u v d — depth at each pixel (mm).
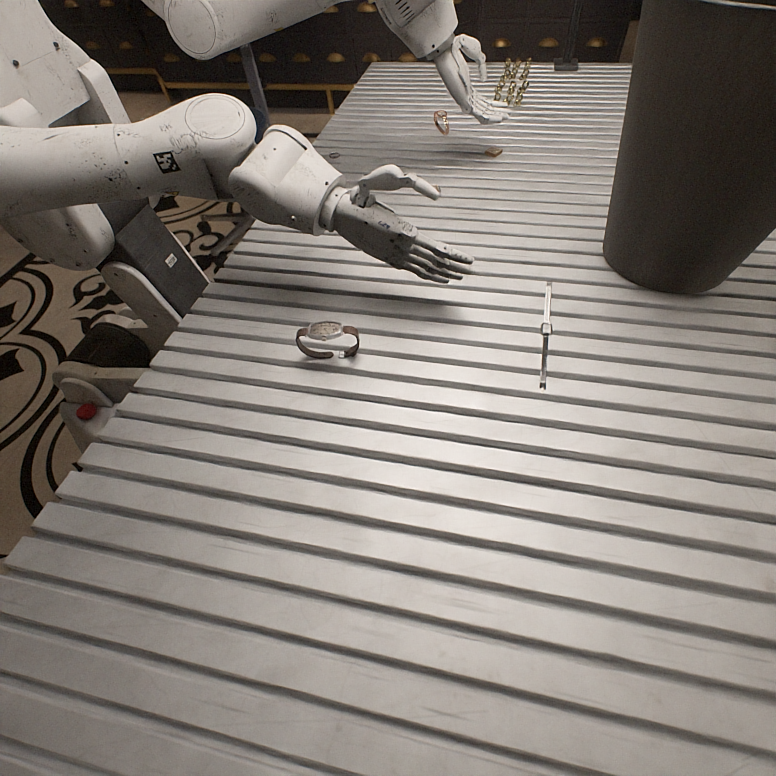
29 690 339
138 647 344
